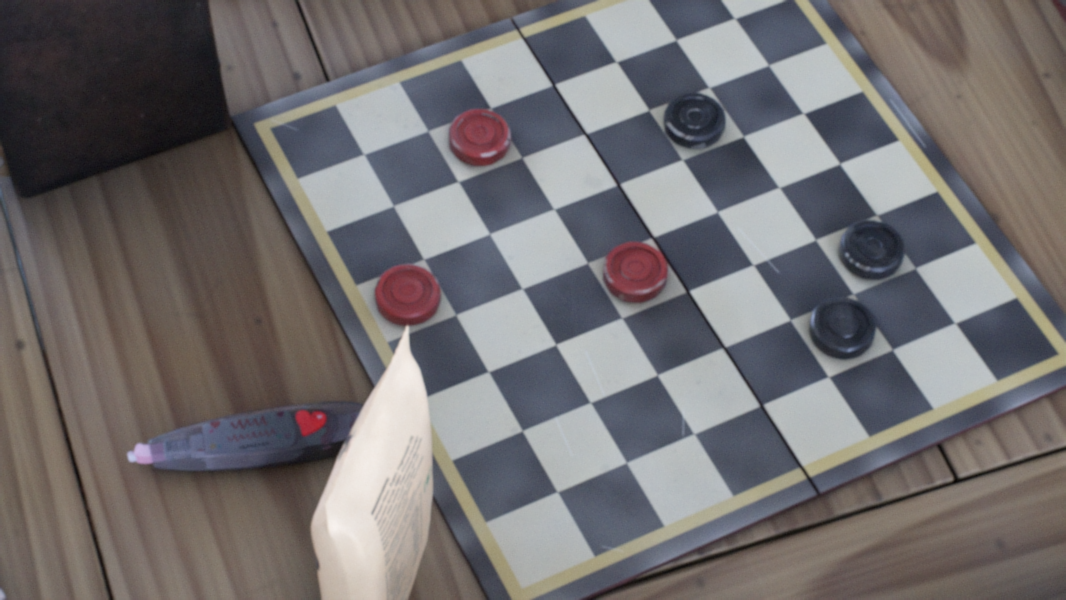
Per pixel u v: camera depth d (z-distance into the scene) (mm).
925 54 1082
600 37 1077
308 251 998
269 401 956
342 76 1063
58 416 949
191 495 928
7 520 919
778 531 928
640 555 914
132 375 962
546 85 1058
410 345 970
